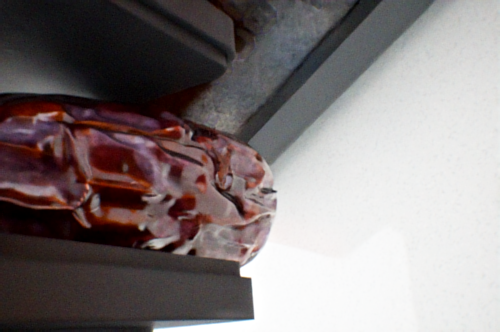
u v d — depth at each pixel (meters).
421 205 0.151
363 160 0.178
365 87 0.193
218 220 0.088
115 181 0.074
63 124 0.071
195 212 0.084
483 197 0.137
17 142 0.068
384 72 0.188
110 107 0.080
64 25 0.070
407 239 0.150
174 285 0.063
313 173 0.195
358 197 0.172
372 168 0.173
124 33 0.073
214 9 0.082
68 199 0.071
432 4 0.184
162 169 0.080
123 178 0.076
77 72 0.082
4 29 0.070
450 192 0.146
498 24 0.157
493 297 0.124
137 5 0.070
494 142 0.142
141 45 0.076
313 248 0.178
